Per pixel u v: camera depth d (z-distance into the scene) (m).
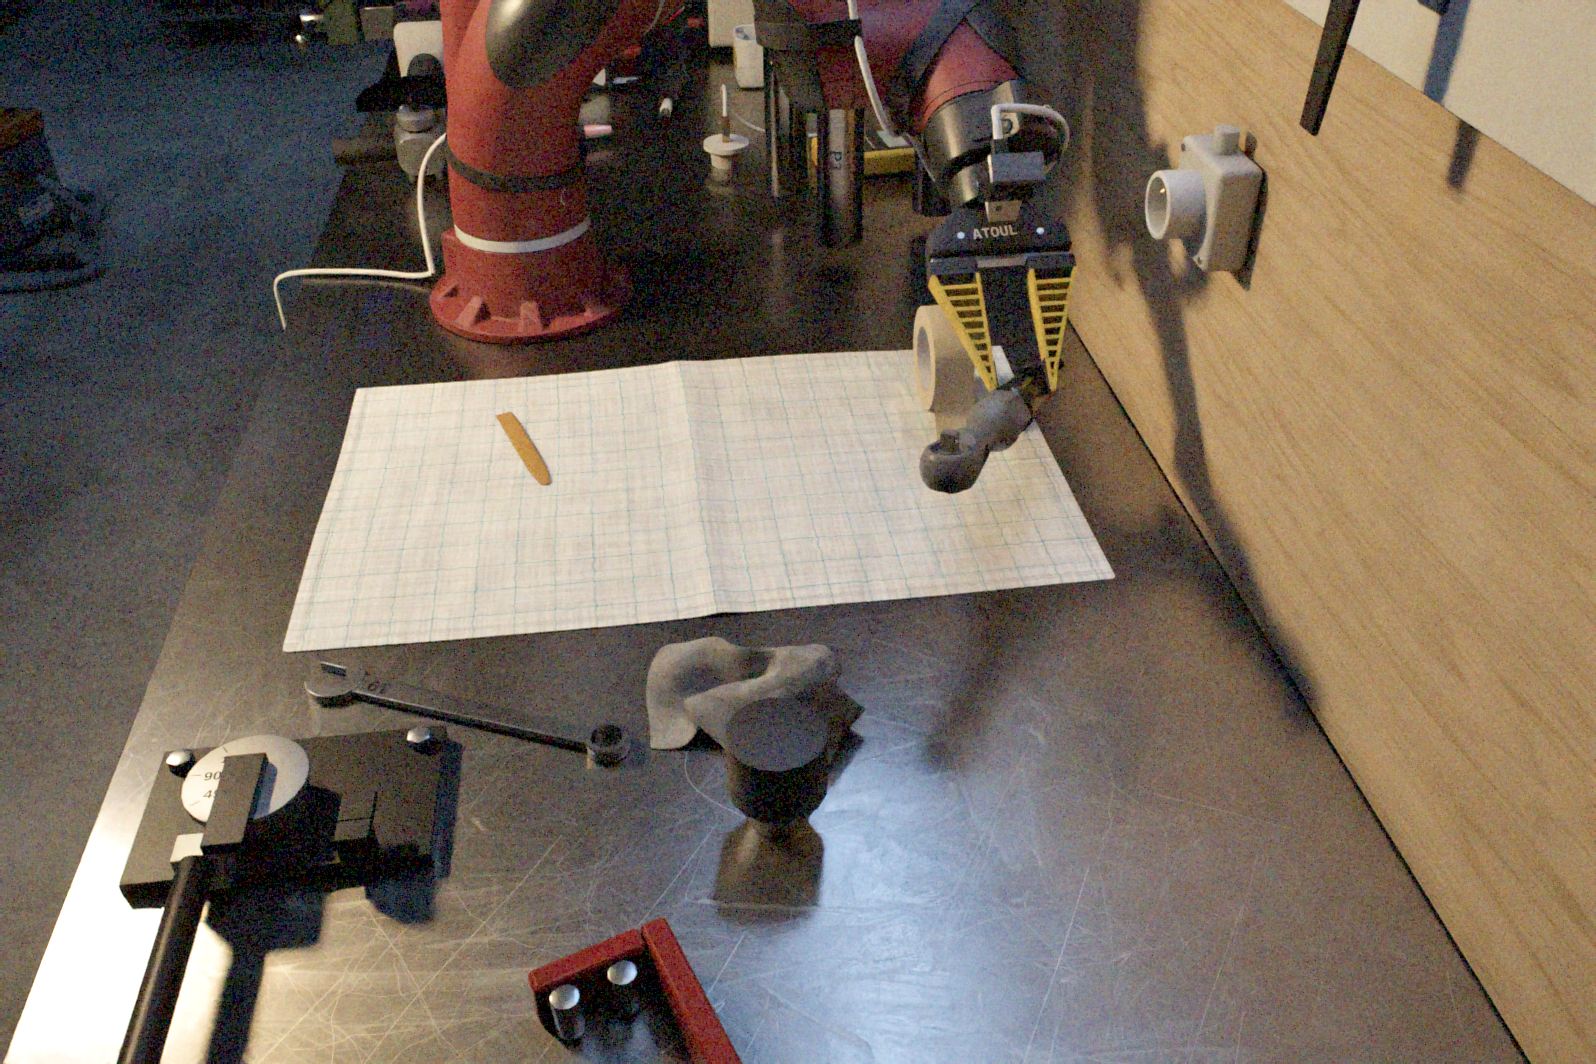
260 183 4.036
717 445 1.180
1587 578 0.624
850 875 0.802
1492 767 0.710
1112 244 1.221
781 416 1.221
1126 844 0.820
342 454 1.174
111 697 2.237
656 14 1.253
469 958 0.757
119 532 2.612
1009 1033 0.717
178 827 0.821
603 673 0.947
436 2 1.244
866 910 0.782
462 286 1.374
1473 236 0.689
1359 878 0.798
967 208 1.060
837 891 0.793
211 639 0.980
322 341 1.346
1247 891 0.791
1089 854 0.814
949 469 0.877
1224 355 1.001
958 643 0.970
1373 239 0.784
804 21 1.077
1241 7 0.928
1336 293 0.831
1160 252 1.109
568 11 1.164
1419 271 0.740
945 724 0.904
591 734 0.883
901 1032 0.718
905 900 0.787
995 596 1.013
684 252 1.508
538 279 1.336
